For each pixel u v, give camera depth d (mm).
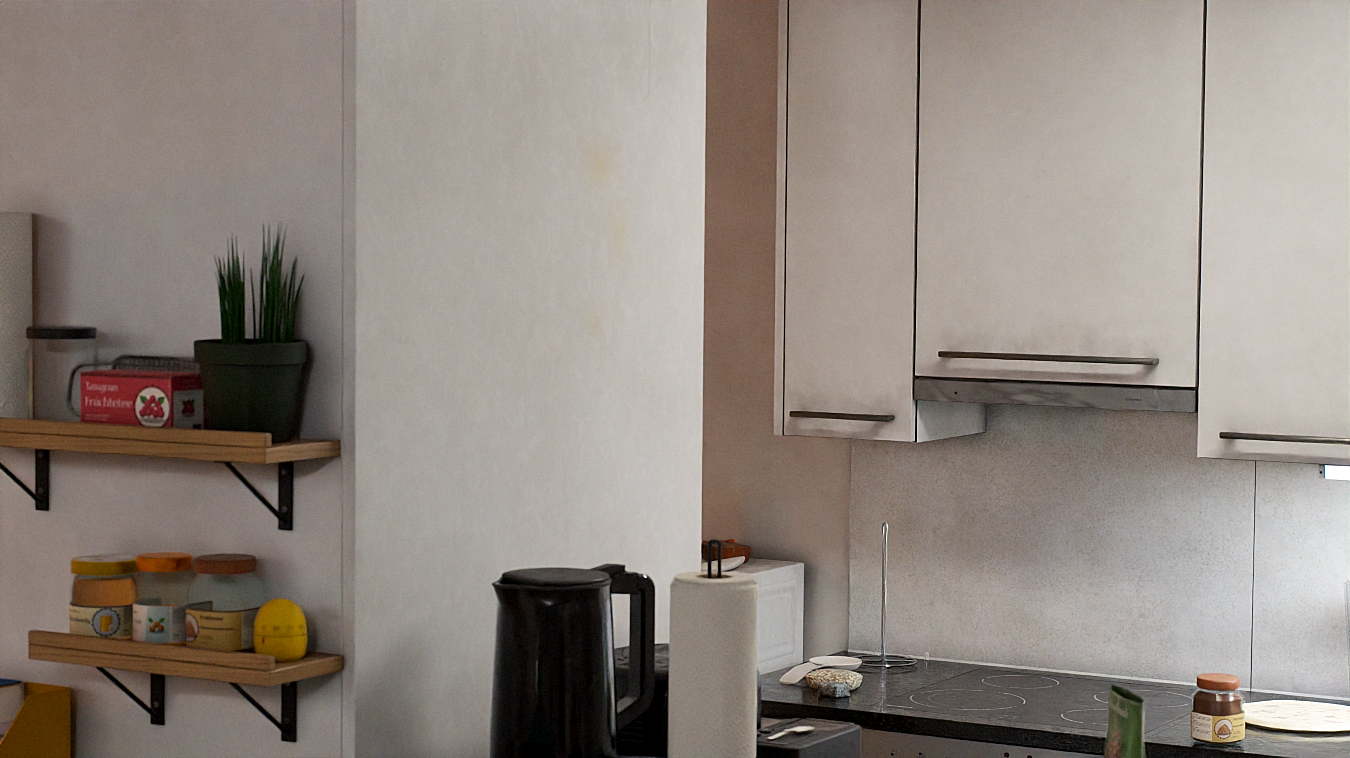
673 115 3771
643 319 3722
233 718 3279
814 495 5628
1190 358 4851
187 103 3269
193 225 3273
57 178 3377
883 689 5150
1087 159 4930
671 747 3141
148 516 3330
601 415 3637
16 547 3440
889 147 5125
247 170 3228
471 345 3366
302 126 3185
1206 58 4811
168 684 3327
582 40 3560
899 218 5122
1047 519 5365
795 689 5141
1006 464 5403
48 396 3401
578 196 3566
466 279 3352
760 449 5686
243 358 3091
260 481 3241
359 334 3167
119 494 3351
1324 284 4725
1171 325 4866
